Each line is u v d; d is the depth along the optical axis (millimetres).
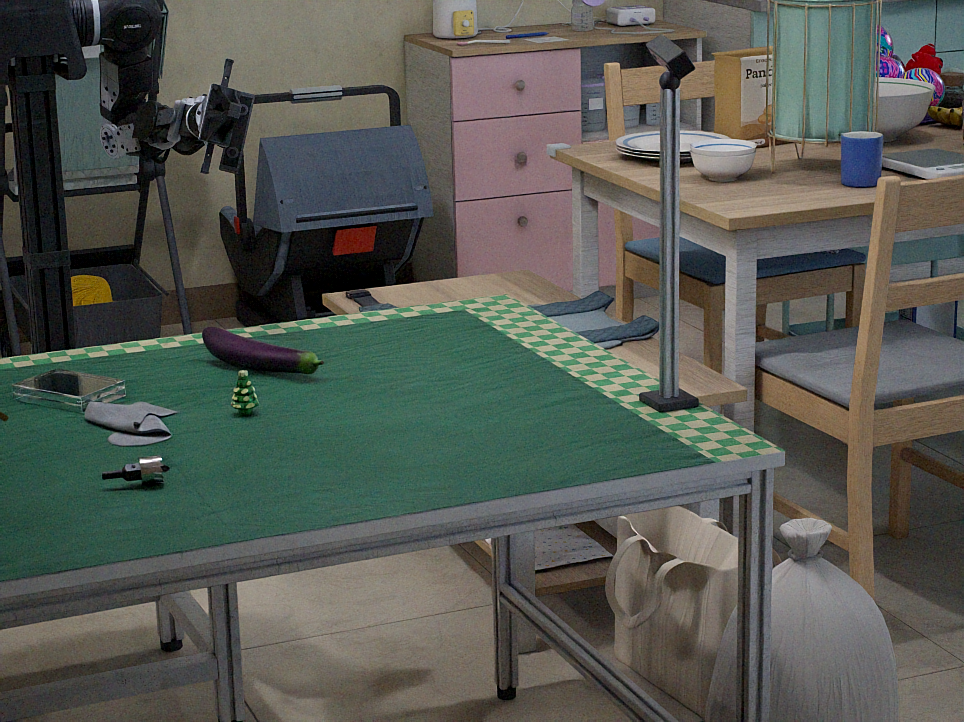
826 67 3930
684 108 6004
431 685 3548
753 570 2595
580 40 5716
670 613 3458
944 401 3622
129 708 3488
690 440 2602
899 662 3595
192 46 5710
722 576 3297
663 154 2654
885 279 3451
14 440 2661
